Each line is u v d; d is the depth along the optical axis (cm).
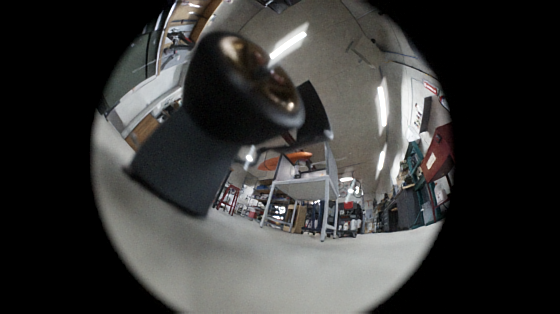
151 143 26.0
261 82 46.7
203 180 42.7
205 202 40.5
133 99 59.8
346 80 190.2
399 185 181.7
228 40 24.9
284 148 67.5
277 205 416.5
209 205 41.5
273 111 33.1
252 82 40.9
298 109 53.5
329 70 188.2
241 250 22.9
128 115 65.1
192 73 20.8
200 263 8.6
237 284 7.2
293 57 188.8
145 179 21.8
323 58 168.0
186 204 33.6
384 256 12.5
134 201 9.0
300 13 81.5
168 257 5.3
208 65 18.0
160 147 29.4
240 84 24.4
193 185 38.5
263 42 166.4
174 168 33.4
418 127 61.0
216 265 10.3
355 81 180.3
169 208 24.6
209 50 17.3
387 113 189.7
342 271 12.7
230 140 43.3
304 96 107.2
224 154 54.5
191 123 42.6
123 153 23.5
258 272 12.6
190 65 20.1
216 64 19.1
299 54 178.1
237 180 731.0
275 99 47.1
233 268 11.5
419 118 52.1
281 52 183.8
